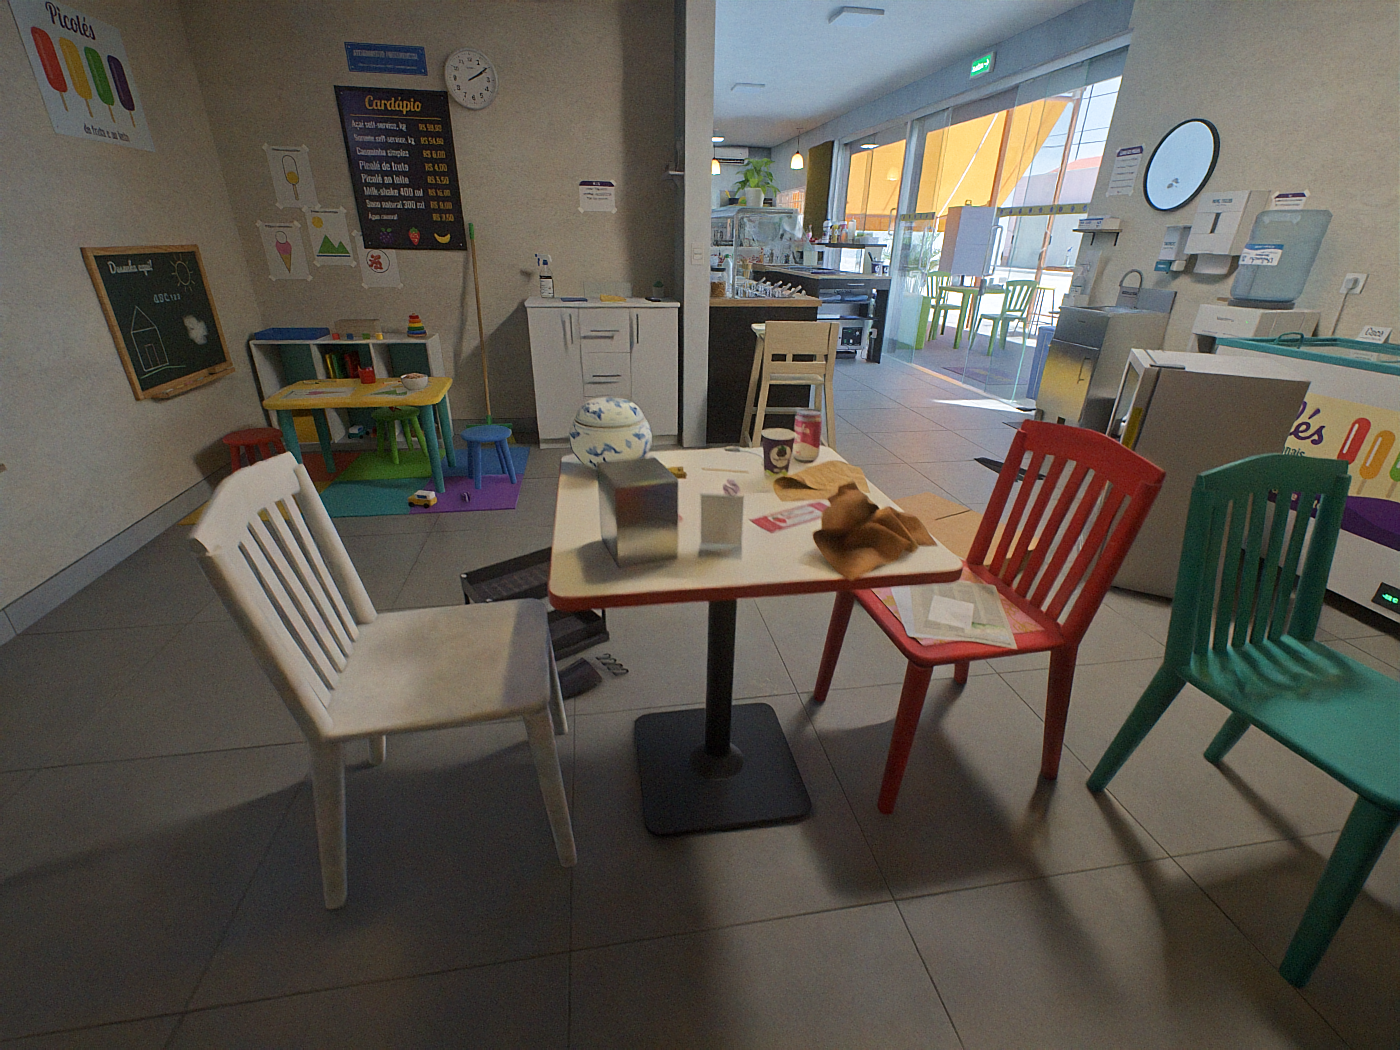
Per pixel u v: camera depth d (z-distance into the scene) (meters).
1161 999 1.141
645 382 3.909
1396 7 2.622
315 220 3.613
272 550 1.147
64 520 2.308
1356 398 2.258
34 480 2.194
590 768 1.611
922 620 1.472
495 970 1.166
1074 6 4.273
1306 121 2.968
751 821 1.451
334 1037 1.065
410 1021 1.088
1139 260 3.902
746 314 3.847
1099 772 1.548
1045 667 2.028
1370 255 2.754
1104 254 4.162
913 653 1.362
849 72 6.070
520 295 3.959
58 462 2.296
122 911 1.254
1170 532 2.327
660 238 3.954
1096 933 1.248
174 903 1.271
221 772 1.578
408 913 1.260
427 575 2.501
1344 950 1.226
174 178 3.042
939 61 5.641
